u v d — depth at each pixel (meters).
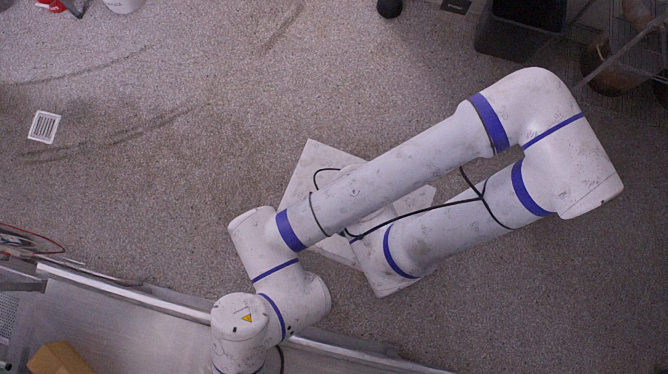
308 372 1.230
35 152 2.234
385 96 2.294
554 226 2.175
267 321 0.775
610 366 2.046
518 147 2.249
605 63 1.746
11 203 2.183
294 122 2.266
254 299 0.801
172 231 2.163
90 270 1.953
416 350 2.066
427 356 2.061
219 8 2.386
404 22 2.374
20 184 2.202
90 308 1.256
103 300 1.261
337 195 0.825
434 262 1.092
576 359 2.055
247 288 2.115
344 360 1.169
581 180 0.705
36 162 2.224
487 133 0.753
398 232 1.130
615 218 2.183
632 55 1.859
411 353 2.063
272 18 2.374
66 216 2.173
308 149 1.530
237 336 0.738
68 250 2.141
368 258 1.211
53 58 2.334
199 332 1.248
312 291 0.860
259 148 2.241
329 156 1.526
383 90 2.300
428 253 1.053
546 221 2.180
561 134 0.715
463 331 2.082
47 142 2.243
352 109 2.280
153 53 2.336
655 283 2.121
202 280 2.121
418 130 2.262
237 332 0.737
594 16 2.146
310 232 0.841
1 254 1.416
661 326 2.080
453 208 0.958
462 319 2.093
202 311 1.195
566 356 2.058
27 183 2.203
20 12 2.392
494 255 2.149
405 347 2.069
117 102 2.285
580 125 0.717
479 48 2.295
